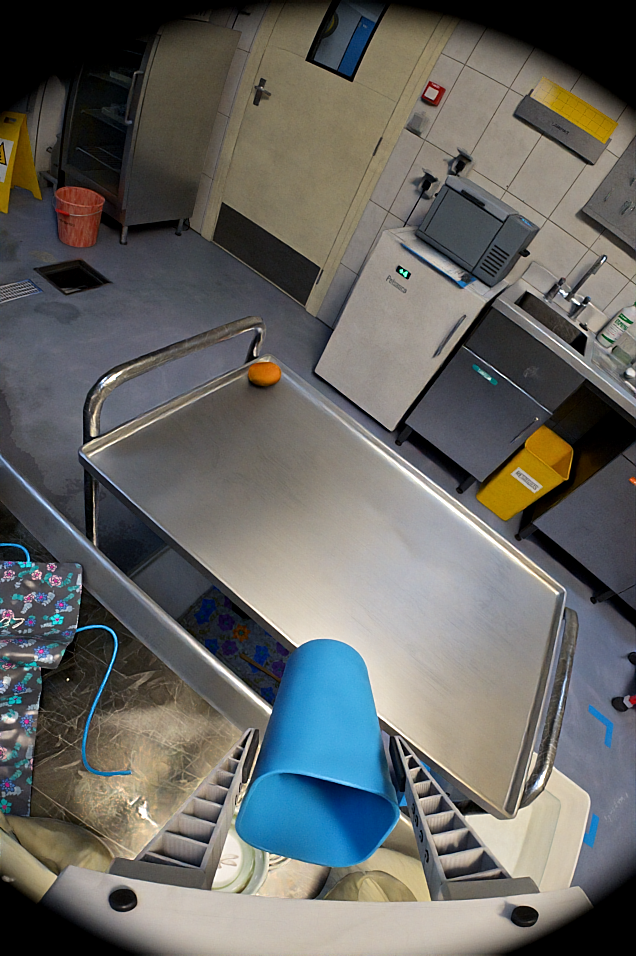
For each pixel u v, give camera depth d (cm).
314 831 19.5
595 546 200.5
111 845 36.7
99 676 45.6
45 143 244.3
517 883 9.7
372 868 40.4
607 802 151.5
